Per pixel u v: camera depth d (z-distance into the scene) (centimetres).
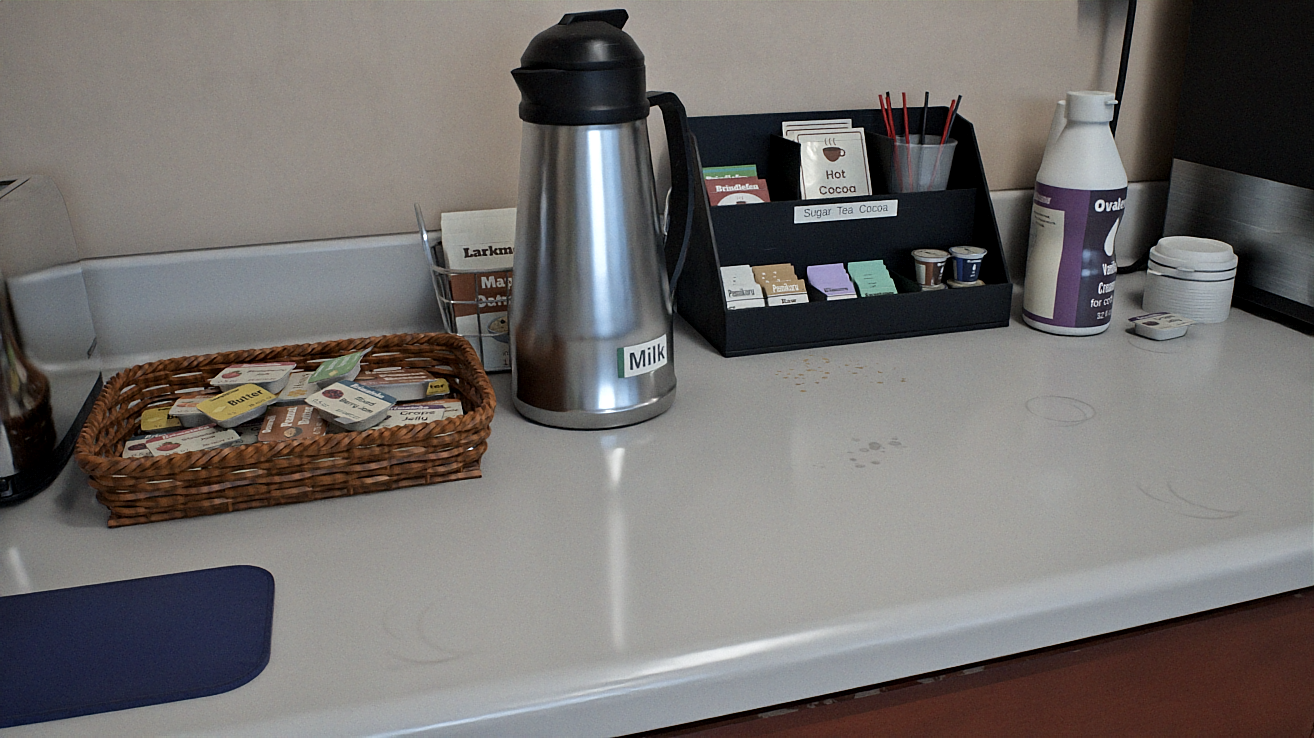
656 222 82.4
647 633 57.3
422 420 76.6
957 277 106.7
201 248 98.9
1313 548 66.4
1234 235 110.2
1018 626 60.7
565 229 78.8
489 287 96.2
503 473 76.1
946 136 109.7
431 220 104.3
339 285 101.8
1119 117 123.0
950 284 106.9
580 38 75.9
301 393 81.1
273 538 67.4
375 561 64.6
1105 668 67.6
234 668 53.8
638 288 81.0
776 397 89.2
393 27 97.6
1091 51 119.1
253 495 70.4
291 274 100.2
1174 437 80.4
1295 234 102.6
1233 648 70.7
